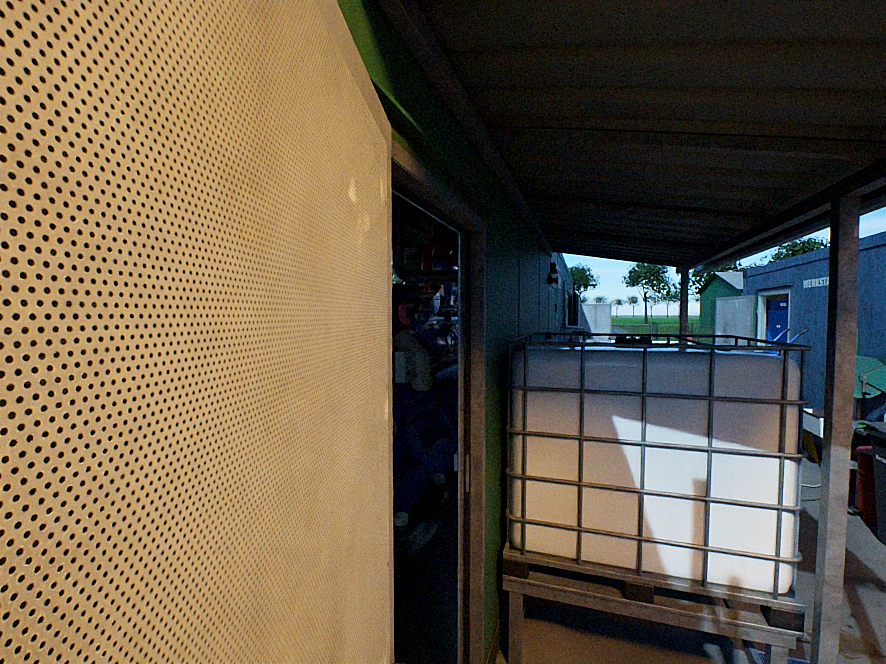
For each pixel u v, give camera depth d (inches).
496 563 81.03
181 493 7.92
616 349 75.48
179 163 7.84
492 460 76.07
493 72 48.24
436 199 48.07
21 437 5.04
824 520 58.13
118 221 6.48
